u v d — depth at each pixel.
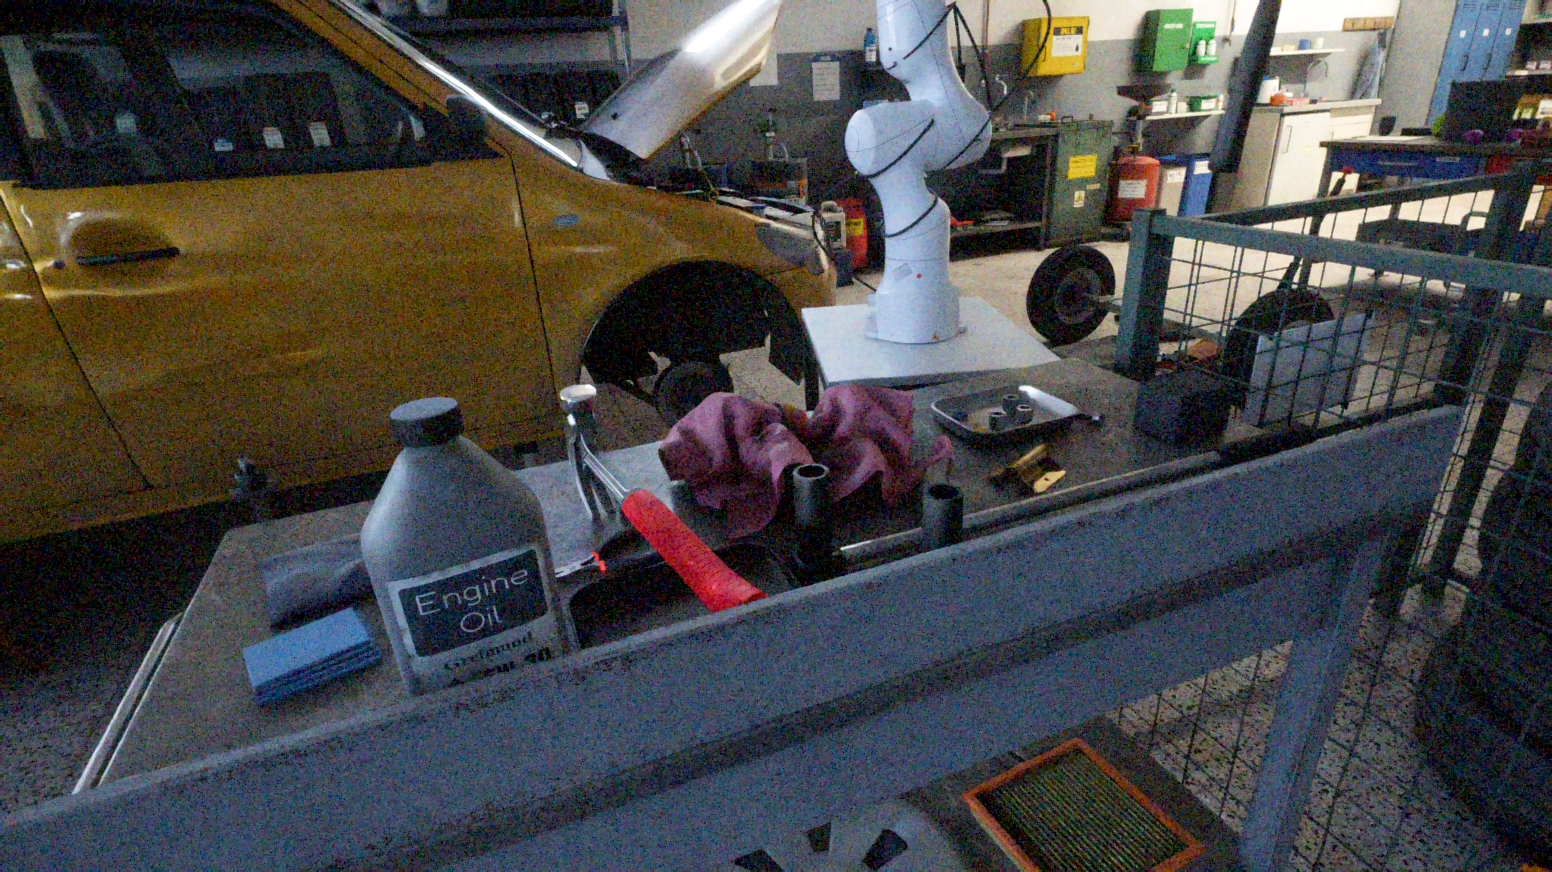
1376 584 1.864
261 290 1.784
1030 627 0.585
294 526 0.809
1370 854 1.334
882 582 0.513
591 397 0.744
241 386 1.842
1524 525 1.291
